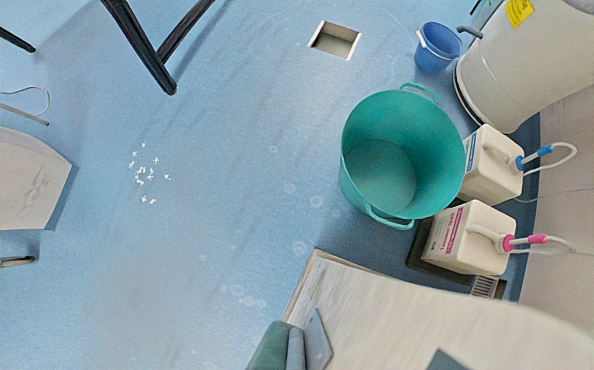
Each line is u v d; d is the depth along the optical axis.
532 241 0.507
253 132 1.060
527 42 0.599
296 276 0.914
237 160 1.028
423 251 0.905
